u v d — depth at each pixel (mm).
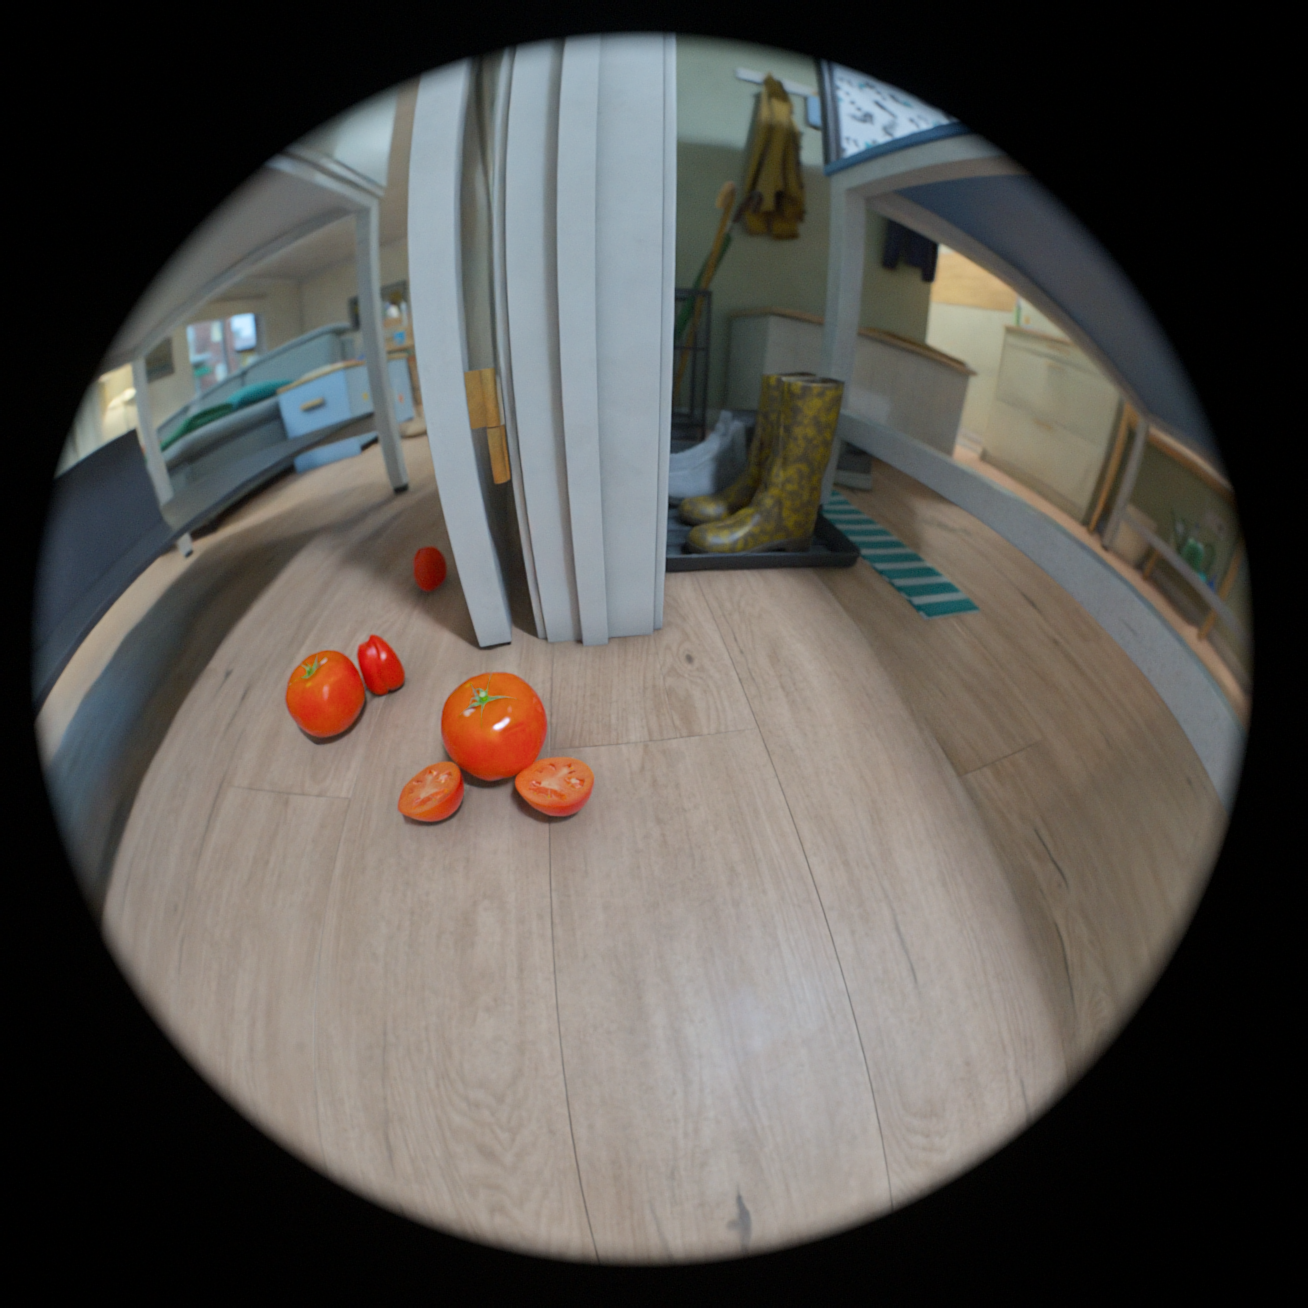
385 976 187
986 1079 97
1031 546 291
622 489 351
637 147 145
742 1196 77
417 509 799
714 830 293
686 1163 104
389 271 3237
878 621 496
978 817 275
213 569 684
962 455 1835
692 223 872
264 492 1246
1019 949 172
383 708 376
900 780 316
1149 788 231
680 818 301
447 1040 162
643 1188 88
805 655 444
